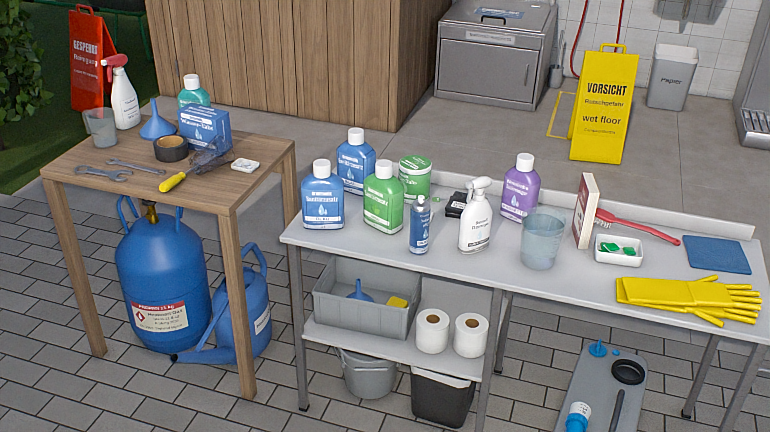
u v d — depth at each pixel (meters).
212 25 4.123
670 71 4.354
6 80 3.576
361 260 2.307
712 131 4.244
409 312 2.123
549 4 4.660
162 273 2.342
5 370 2.472
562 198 2.098
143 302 2.402
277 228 3.263
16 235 3.168
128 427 2.277
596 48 4.764
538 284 1.800
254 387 2.381
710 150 4.031
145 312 2.427
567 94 4.666
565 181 3.690
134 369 2.494
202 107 2.208
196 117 2.163
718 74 4.603
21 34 3.622
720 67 4.576
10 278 2.907
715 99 4.660
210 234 3.210
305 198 1.927
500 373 2.514
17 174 3.627
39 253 3.058
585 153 3.861
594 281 1.815
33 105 3.881
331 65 4.017
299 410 2.356
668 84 4.403
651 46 4.644
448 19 4.307
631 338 2.687
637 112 4.450
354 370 2.319
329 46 3.959
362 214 2.058
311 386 2.447
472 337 2.048
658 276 1.838
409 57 4.090
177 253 2.369
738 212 3.471
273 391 2.424
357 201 2.117
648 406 2.401
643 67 4.732
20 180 3.577
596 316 2.791
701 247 1.942
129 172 2.099
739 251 1.932
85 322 2.450
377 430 2.293
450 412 2.259
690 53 4.463
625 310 1.725
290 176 2.353
